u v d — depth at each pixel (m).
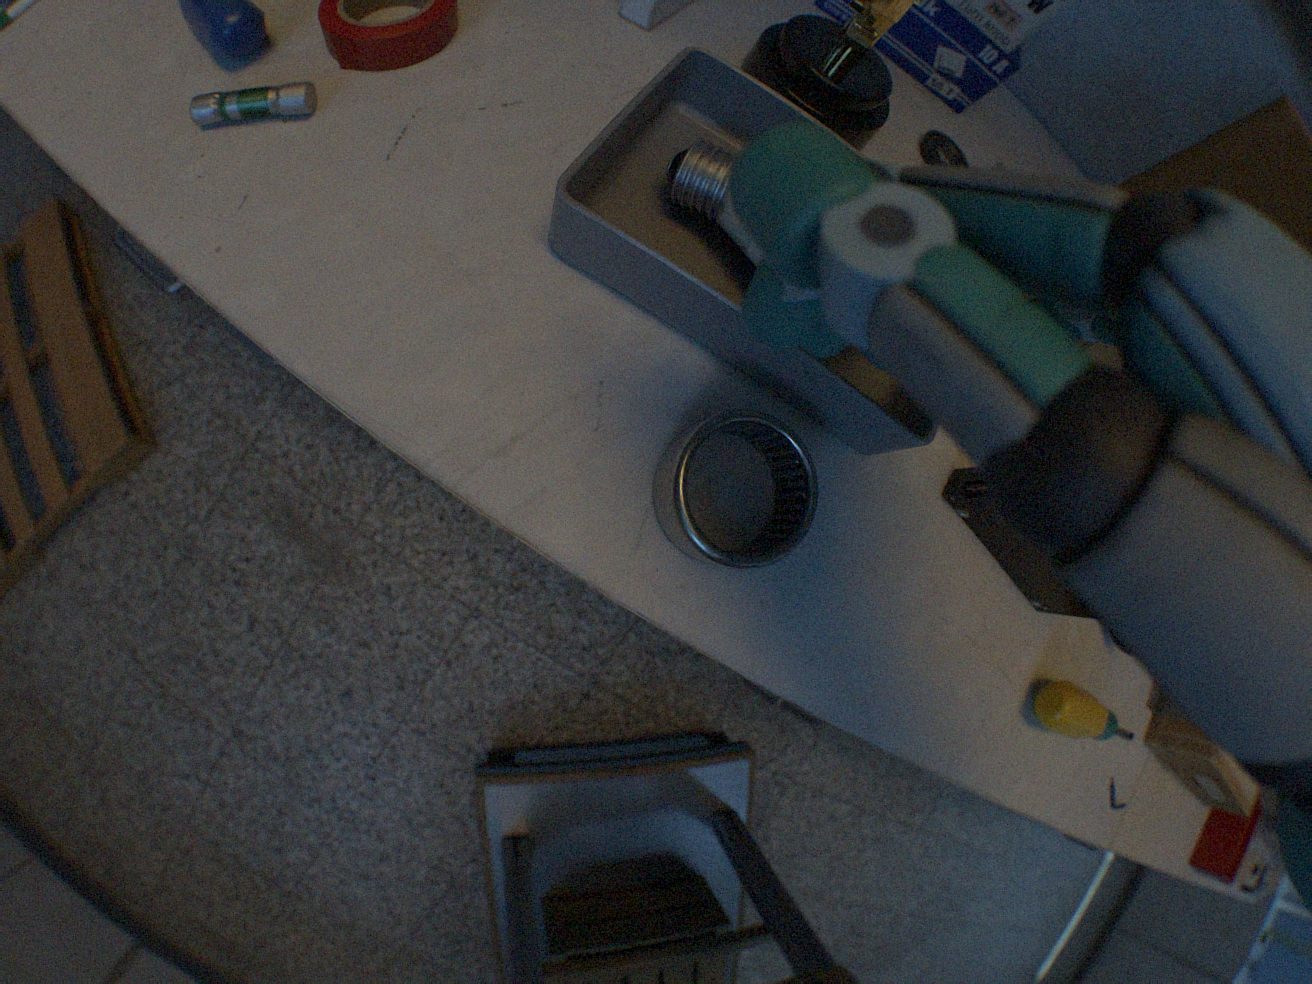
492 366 0.158
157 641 0.780
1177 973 0.877
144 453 0.801
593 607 1.035
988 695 0.193
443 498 0.989
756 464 0.176
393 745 0.890
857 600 0.180
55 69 0.116
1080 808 0.208
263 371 0.920
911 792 1.172
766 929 0.608
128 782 0.694
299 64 0.152
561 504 0.158
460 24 0.172
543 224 0.169
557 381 0.163
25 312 0.741
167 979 0.499
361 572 0.927
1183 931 1.015
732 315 0.147
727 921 0.692
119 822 0.662
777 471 0.171
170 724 0.758
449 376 0.155
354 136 0.155
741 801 0.881
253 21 0.129
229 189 0.141
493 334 0.160
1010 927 1.232
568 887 0.774
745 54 0.207
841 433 0.178
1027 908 1.262
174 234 0.134
